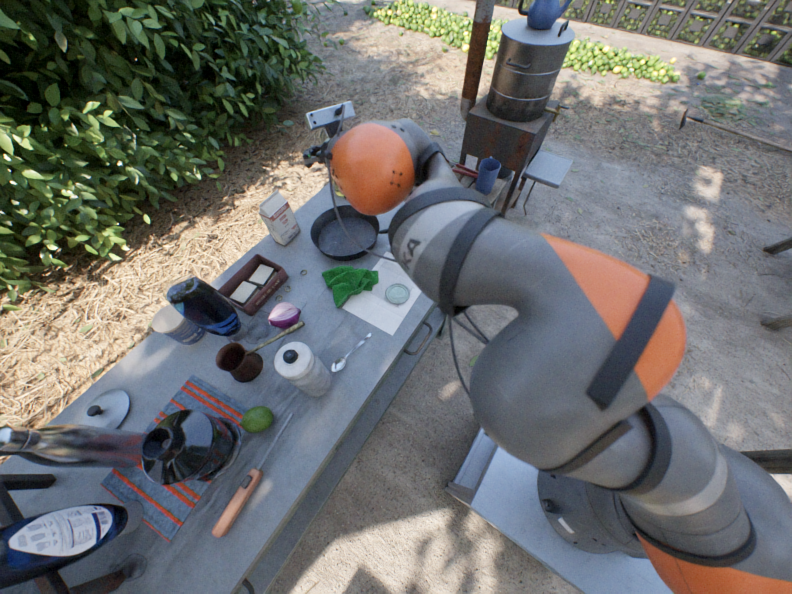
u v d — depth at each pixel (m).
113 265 1.840
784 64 3.228
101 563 0.530
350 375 0.709
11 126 1.297
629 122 2.633
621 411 0.239
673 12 3.483
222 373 0.715
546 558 0.673
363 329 0.771
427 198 0.335
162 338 0.766
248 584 0.585
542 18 1.117
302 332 0.769
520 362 0.265
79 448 0.481
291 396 0.685
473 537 1.138
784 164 2.290
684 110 2.733
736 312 1.620
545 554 0.677
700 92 2.915
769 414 1.341
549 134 2.538
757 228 1.944
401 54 3.443
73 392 1.442
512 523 0.709
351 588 1.063
